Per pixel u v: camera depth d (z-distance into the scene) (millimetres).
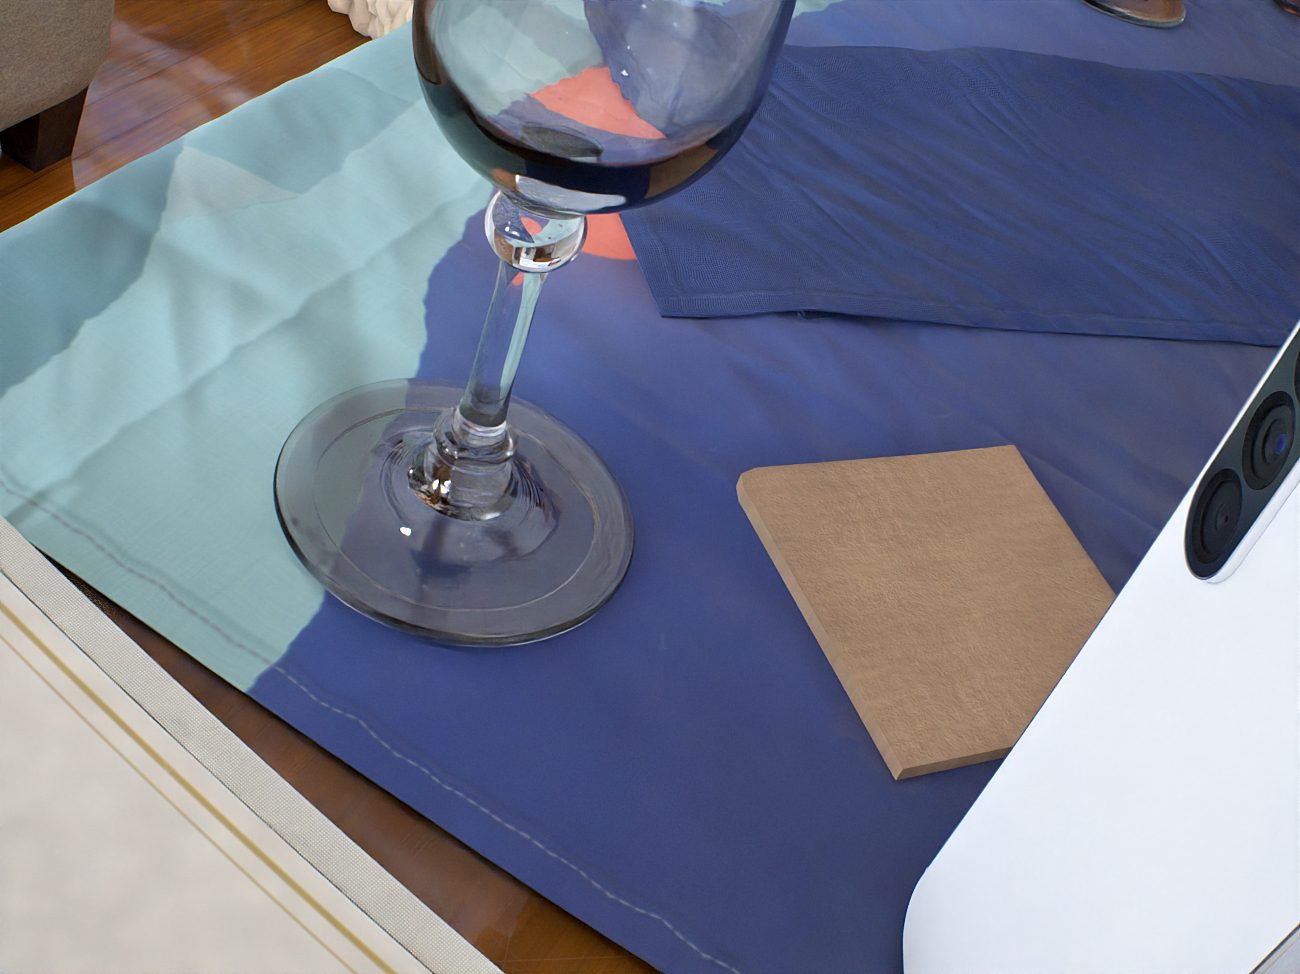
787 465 385
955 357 446
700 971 284
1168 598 230
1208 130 606
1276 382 211
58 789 249
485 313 400
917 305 453
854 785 326
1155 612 233
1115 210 530
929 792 330
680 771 316
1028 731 268
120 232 379
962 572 376
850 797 323
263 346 368
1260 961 181
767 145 494
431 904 286
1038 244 499
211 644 304
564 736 314
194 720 267
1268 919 182
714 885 299
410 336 386
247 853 252
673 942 287
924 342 447
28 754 252
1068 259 499
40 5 1410
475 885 292
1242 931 187
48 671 265
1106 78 599
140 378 349
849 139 512
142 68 1796
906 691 343
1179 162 576
